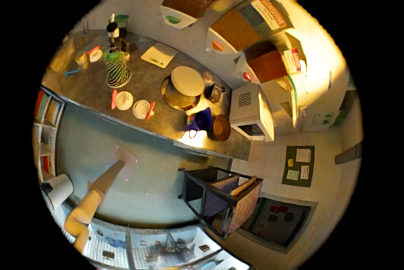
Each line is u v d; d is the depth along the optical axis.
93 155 0.647
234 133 0.715
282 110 0.703
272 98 0.634
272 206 1.453
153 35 0.306
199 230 1.145
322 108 0.266
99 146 0.720
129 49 0.248
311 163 0.567
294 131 0.931
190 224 1.397
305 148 0.727
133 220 0.810
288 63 0.172
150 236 0.715
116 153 0.861
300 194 0.551
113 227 0.447
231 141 0.688
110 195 0.708
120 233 0.451
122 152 0.913
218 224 1.480
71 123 0.381
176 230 1.026
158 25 0.232
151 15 0.141
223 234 0.490
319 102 0.262
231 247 0.856
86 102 0.176
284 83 0.338
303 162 0.704
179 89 0.426
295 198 0.595
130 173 0.948
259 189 0.814
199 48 0.421
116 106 0.280
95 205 0.148
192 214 1.448
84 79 0.137
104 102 0.241
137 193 0.967
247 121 0.513
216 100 0.538
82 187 0.407
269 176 1.164
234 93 0.682
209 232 1.139
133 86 0.320
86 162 0.554
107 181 0.370
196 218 1.493
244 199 0.582
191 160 1.507
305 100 0.389
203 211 0.794
